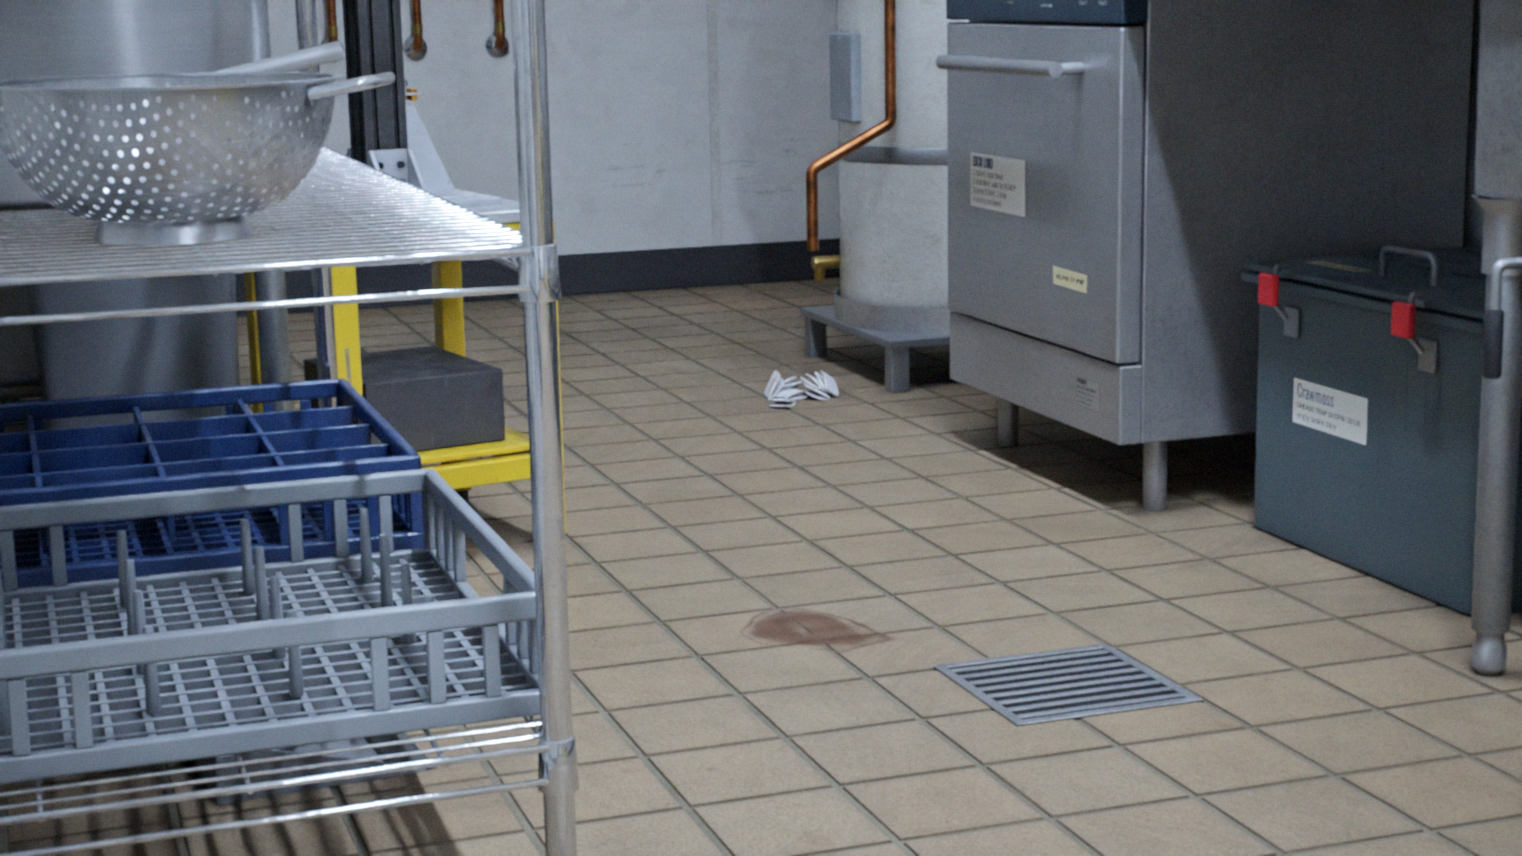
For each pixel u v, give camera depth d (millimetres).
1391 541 2824
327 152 2615
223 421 2564
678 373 4464
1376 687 2436
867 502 3334
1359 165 3218
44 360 3069
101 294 3063
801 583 2895
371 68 3013
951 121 3617
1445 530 2716
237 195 1669
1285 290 3007
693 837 2046
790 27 5680
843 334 4907
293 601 2063
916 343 4193
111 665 1652
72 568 2181
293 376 4517
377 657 1719
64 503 2096
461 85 5431
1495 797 2111
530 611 1752
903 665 2543
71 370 3073
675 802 2133
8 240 1746
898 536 3128
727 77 5649
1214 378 3202
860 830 2055
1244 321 3202
